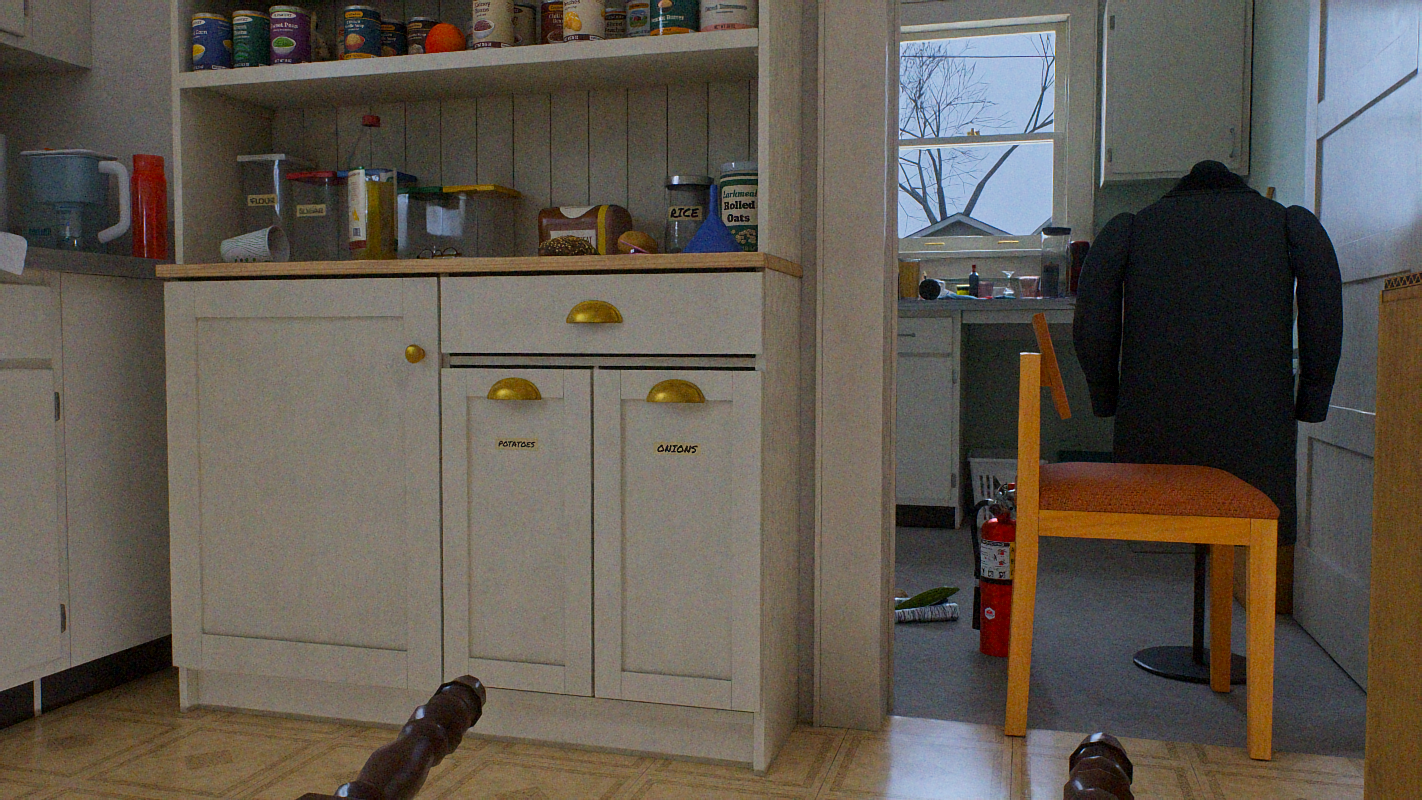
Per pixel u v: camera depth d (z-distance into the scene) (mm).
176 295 2162
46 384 2114
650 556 1928
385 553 2071
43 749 2027
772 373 1917
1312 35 2887
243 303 2121
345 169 2395
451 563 2026
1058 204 4859
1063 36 4869
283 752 2015
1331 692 2376
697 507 1901
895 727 2153
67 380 2174
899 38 2183
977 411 4956
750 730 1938
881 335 2092
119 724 2161
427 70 2030
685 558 1911
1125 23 4413
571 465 1952
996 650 2644
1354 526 2485
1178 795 1830
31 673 2106
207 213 2258
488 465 2005
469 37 2199
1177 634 2851
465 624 2024
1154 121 4401
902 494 4453
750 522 1868
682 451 1903
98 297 2244
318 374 2092
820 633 2152
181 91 2184
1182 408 2427
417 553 2044
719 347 1868
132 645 2344
